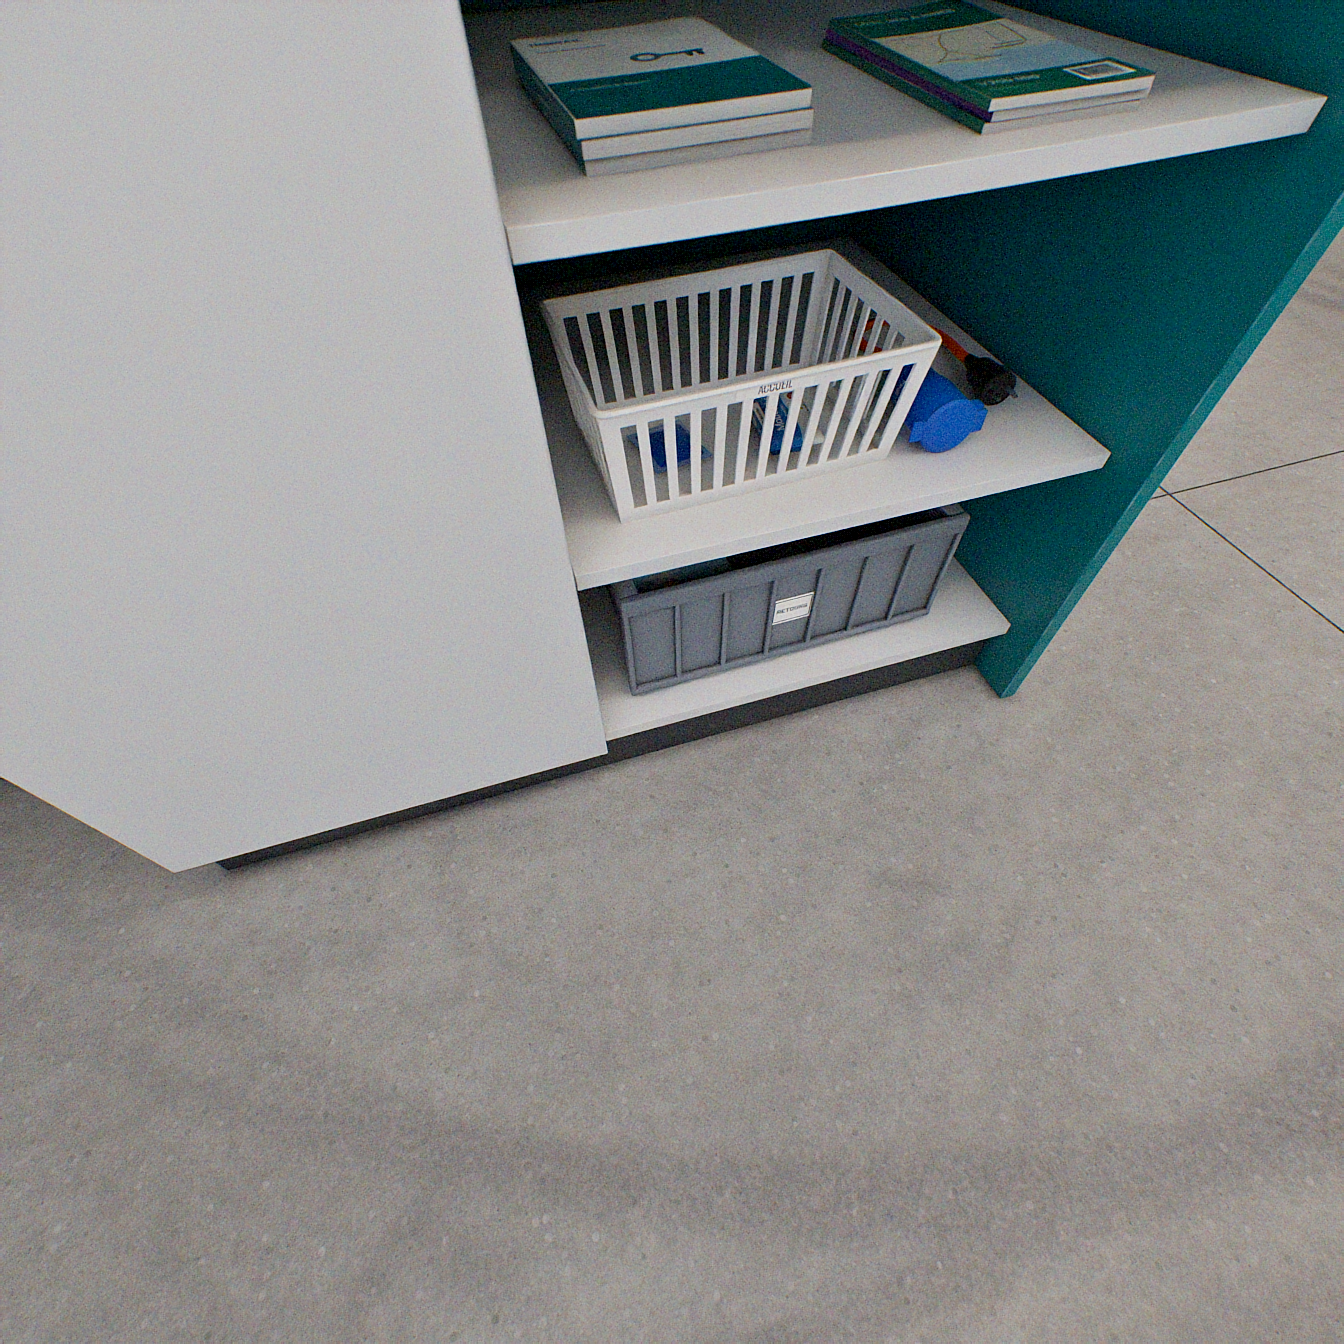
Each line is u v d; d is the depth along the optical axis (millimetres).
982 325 772
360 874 782
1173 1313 548
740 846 790
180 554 423
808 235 964
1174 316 564
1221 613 992
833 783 838
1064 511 723
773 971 705
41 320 315
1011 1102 632
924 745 868
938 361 762
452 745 663
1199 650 952
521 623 559
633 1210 591
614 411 500
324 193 309
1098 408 653
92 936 749
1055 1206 587
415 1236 585
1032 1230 578
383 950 729
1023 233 689
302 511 424
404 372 377
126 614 445
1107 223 601
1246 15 474
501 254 347
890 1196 593
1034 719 888
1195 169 524
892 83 495
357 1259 578
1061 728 879
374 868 786
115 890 780
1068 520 720
